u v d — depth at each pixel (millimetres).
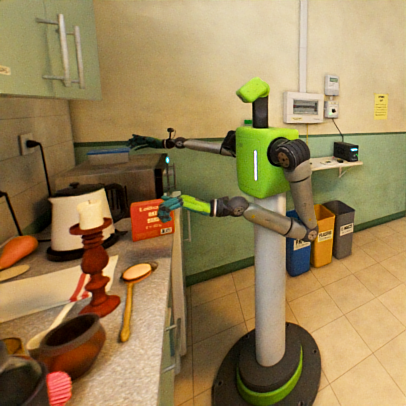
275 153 899
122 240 889
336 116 2311
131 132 1540
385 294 1819
